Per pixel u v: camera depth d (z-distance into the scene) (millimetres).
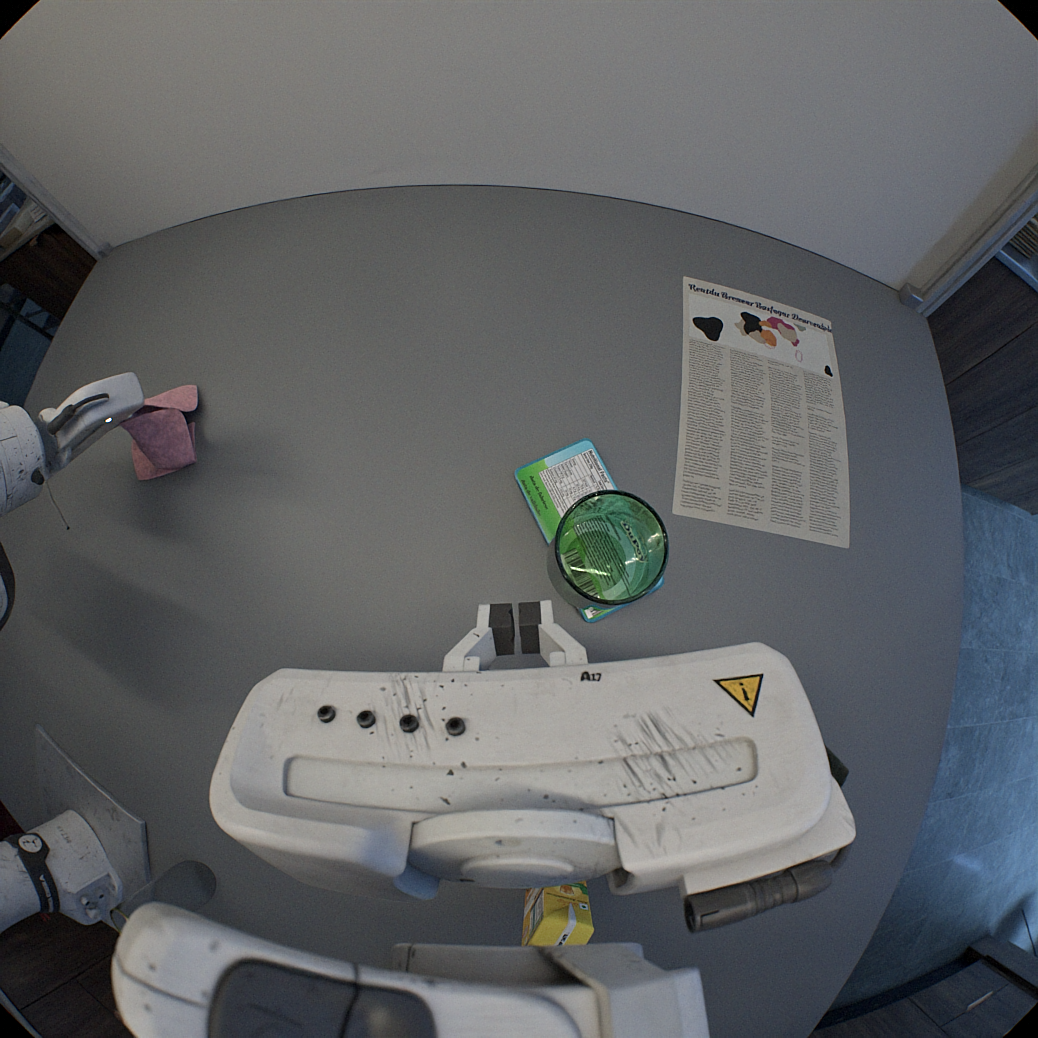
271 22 211
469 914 311
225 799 87
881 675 335
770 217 423
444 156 444
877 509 372
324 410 425
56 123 215
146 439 367
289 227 502
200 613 387
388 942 303
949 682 322
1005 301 365
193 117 322
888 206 315
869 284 436
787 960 264
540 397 414
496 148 424
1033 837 680
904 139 220
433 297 448
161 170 405
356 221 490
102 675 376
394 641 373
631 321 428
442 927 307
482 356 427
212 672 373
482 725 121
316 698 131
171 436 393
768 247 450
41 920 381
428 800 102
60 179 333
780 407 399
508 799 101
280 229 503
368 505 400
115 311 512
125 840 315
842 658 344
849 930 262
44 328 1061
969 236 275
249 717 119
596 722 119
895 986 628
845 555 365
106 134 289
